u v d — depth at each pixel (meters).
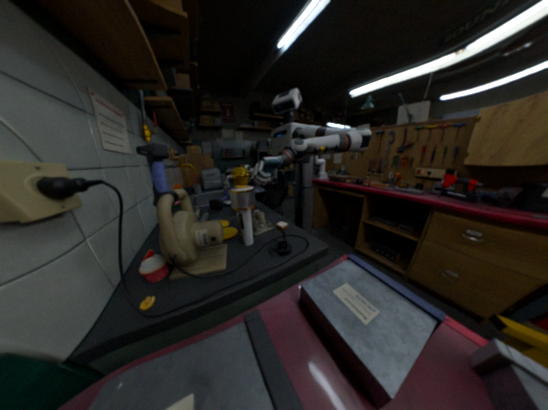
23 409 0.137
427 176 1.199
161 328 0.222
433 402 0.123
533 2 0.745
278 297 0.281
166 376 0.098
